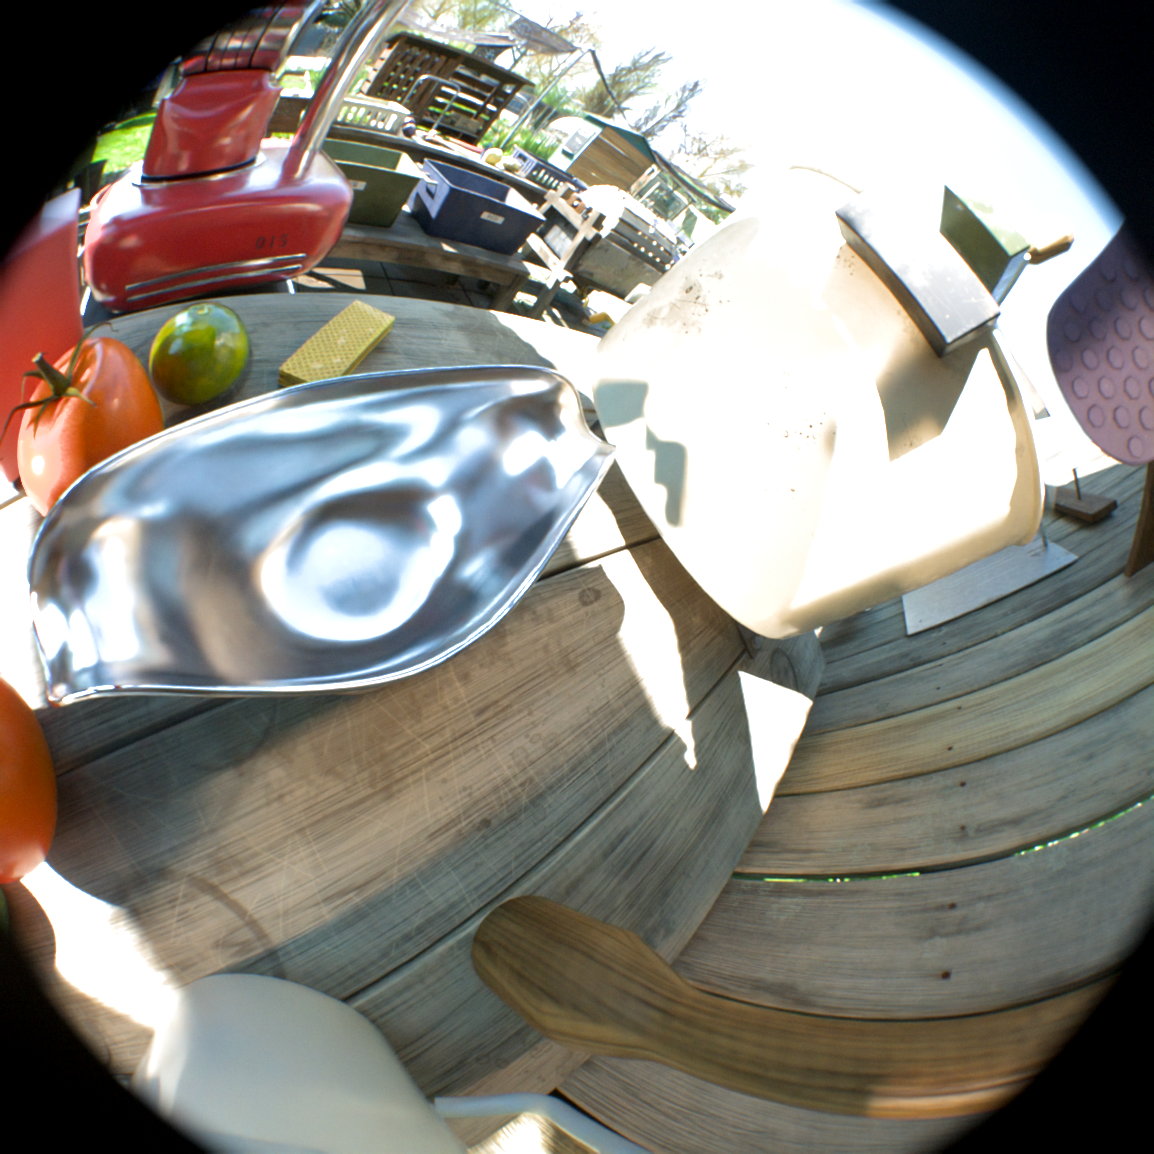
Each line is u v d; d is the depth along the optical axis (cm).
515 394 15.2
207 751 10.8
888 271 9.4
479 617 12.4
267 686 6.5
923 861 17.9
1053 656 21.7
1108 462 28.7
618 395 24.2
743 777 31.8
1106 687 11.9
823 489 17.9
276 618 11.9
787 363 15.9
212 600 9.0
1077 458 45.1
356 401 12.2
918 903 14.9
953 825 18.4
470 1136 6.7
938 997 7.3
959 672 34.5
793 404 16.6
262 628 11.1
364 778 14.9
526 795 19.5
